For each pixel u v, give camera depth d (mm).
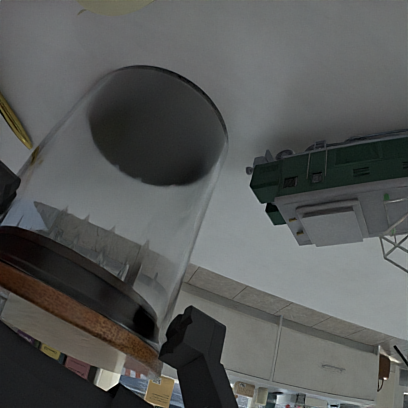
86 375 1582
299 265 272
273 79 144
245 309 2178
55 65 141
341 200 136
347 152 144
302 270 277
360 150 142
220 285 2017
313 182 141
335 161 144
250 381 1918
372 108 147
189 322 106
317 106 152
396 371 2875
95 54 137
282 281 298
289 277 290
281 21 118
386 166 130
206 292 2107
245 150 183
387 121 151
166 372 1812
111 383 1904
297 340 2185
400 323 337
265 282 304
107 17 119
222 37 128
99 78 150
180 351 100
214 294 2127
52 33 123
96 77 150
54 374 55
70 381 57
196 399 98
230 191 213
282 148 178
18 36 121
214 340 106
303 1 108
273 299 2055
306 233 158
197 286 2086
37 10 108
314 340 2245
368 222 144
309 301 322
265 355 2029
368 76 133
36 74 146
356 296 300
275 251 261
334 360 2238
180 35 128
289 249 255
